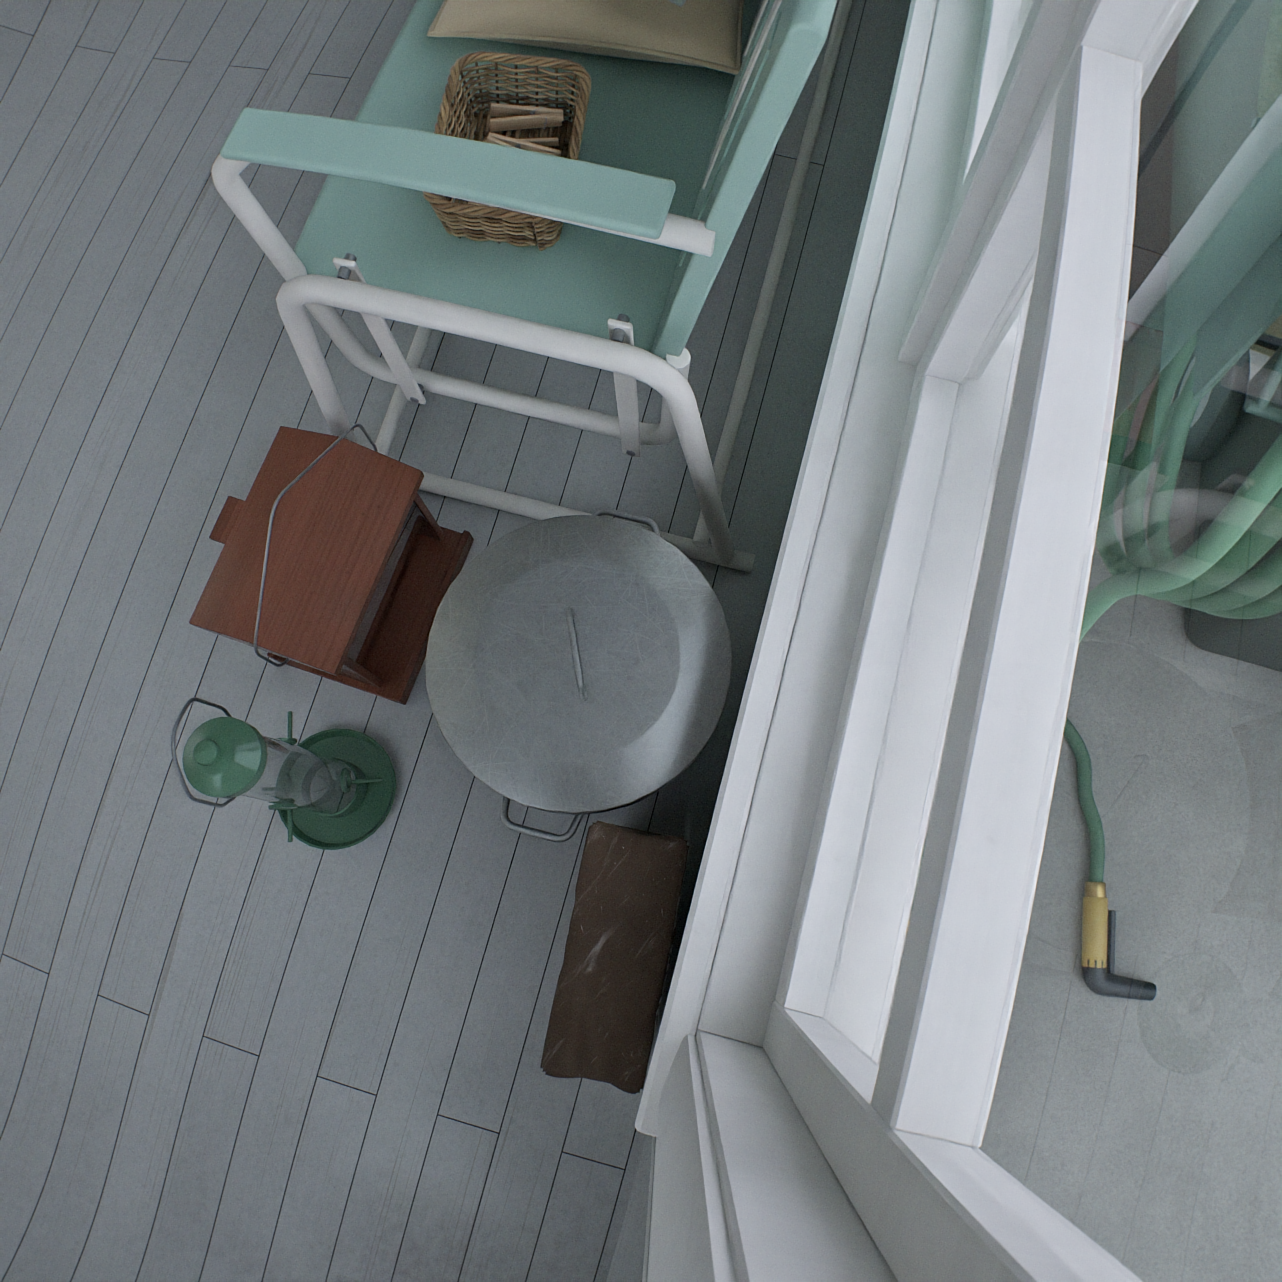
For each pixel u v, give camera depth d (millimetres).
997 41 971
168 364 1487
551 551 1012
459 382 1214
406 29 1132
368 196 1075
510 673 977
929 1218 295
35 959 1275
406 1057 1244
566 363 1476
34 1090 1231
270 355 1487
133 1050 1246
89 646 1381
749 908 820
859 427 924
